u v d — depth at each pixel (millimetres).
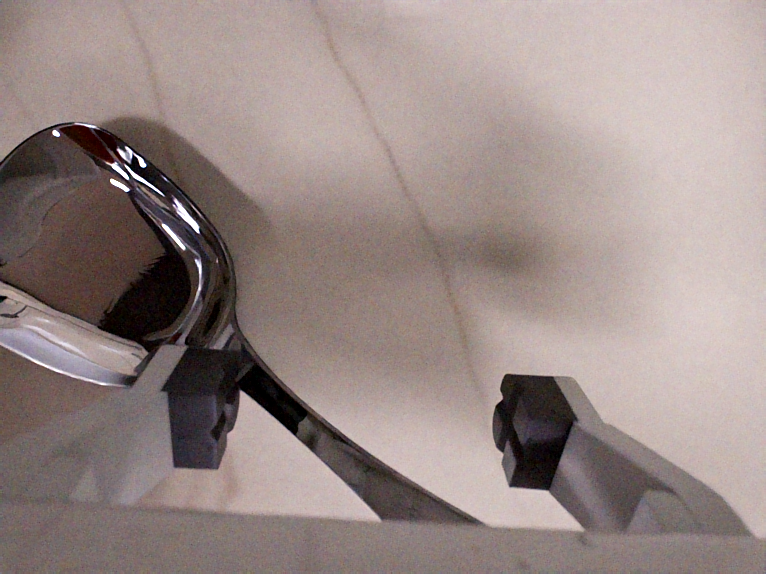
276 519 54
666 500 73
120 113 123
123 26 122
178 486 128
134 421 79
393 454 130
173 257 122
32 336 118
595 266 130
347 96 126
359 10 125
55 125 112
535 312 130
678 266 131
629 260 131
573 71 128
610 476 84
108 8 122
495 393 131
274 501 129
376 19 125
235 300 115
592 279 131
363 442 130
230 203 125
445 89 127
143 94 123
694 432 134
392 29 125
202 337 116
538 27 127
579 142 129
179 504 128
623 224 130
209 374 90
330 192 126
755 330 133
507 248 129
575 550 54
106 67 122
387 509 91
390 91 126
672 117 130
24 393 125
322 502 130
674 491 75
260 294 127
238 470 128
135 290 122
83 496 65
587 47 128
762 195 132
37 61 122
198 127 124
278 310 127
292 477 129
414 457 130
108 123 123
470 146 128
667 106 129
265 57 124
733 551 57
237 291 126
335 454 96
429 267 128
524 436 91
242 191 125
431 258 128
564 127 128
